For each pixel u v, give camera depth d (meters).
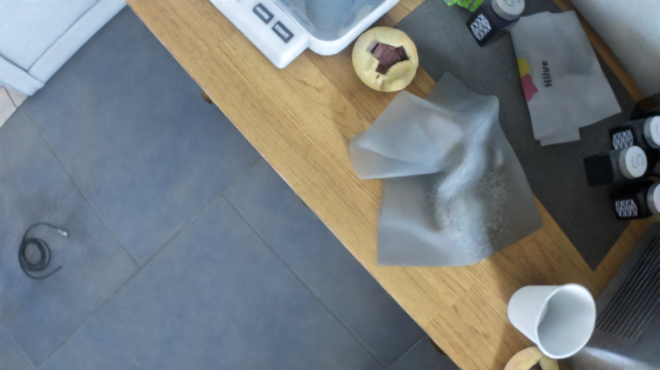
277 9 0.568
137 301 1.442
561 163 0.606
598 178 0.570
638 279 0.514
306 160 0.598
